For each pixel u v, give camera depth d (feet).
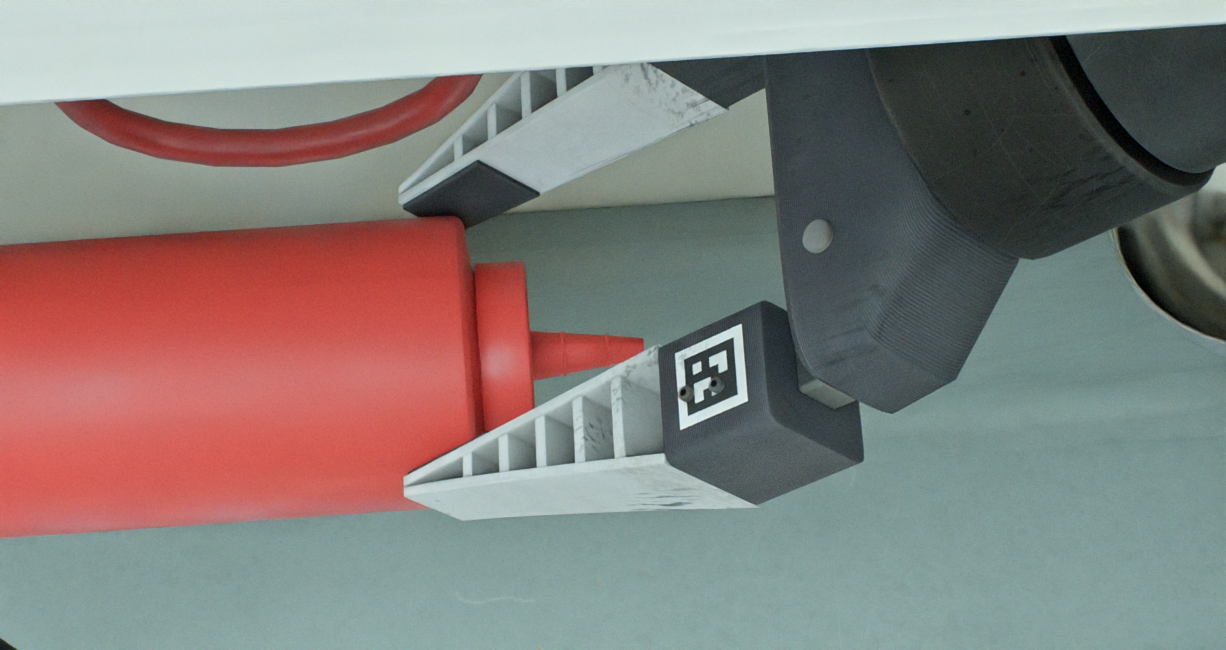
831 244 1.521
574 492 1.655
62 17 0.838
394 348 1.716
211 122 2.220
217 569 2.507
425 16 0.854
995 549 2.534
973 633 2.493
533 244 2.353
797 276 1.530
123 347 1.712
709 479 1.582
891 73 1.475
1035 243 1.515
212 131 1.923
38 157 2.238
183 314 1.720
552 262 2.352
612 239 2.358
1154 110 1.430
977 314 1.543
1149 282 2.262
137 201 2.303
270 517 1.782
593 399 1.638
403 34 0.861
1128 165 1.452
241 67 0.867
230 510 1.762
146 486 1.735
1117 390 2.595
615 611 2.496
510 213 2.372
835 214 1.526
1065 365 2.559
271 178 2.294
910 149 1.479
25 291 1.729
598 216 2.368
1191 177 1.500
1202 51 1.401
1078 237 1.521
